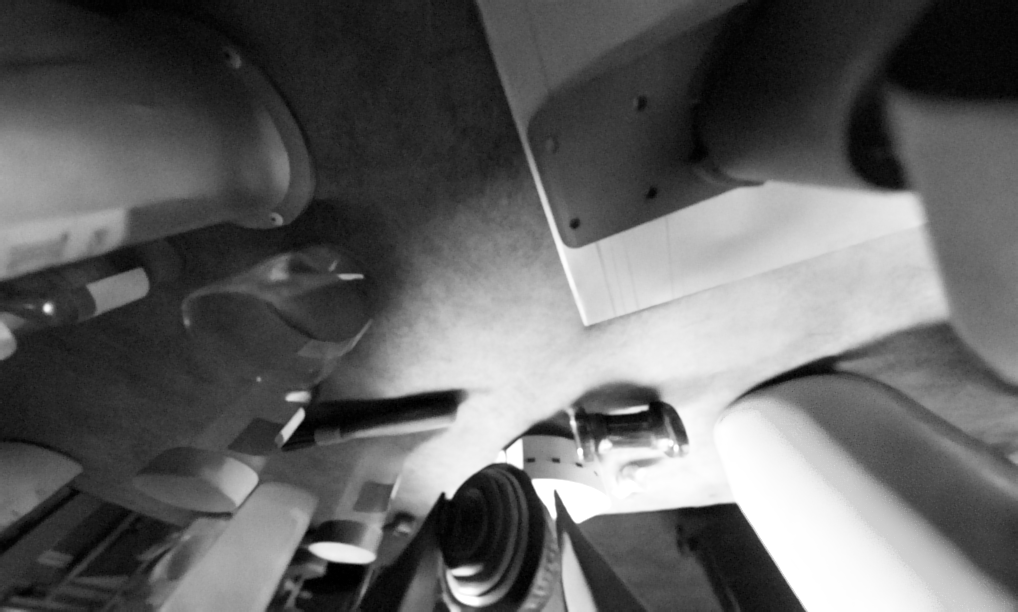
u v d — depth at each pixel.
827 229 0.138
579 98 0.103
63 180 0.068
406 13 0.109
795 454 0.182
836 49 0.057
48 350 0.230
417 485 0.361
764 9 0.083
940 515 0.134
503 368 0.226
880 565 0.138
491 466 0.155
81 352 0.230
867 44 0.053
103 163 0.074
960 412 0.241
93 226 0.077
